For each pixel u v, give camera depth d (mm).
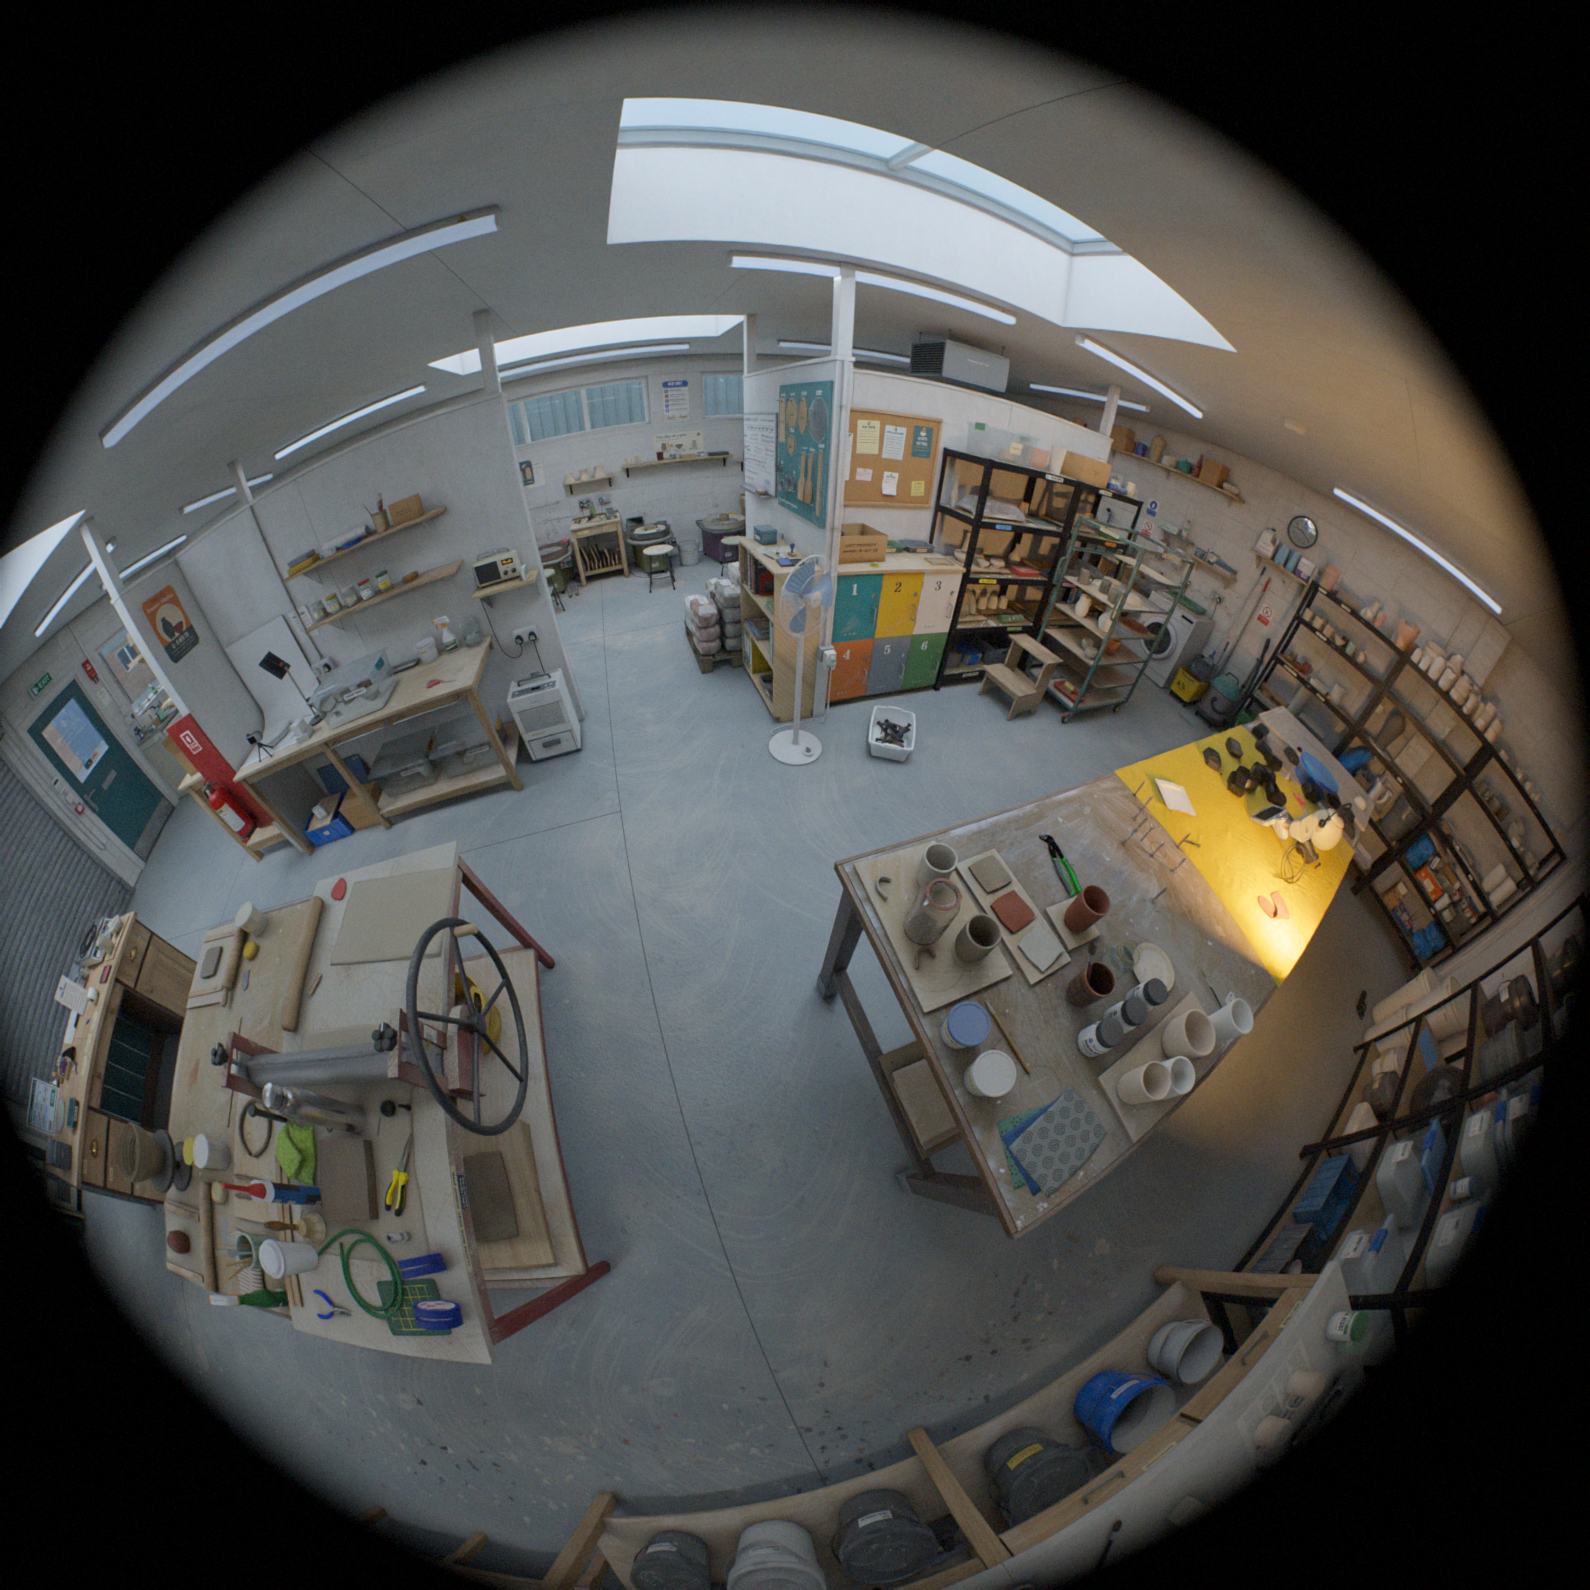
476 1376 631
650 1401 699
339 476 1232
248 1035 755
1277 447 1244
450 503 1637
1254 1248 675
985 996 882
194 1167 405
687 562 4940
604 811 2414
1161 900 1015
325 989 847
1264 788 1324
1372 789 1668
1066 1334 772
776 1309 981
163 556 1784
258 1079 563
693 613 3029
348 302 443
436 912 1036
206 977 811
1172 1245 898
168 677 986
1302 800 1297
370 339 779
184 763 1363
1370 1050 1006
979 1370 745
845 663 2768
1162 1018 799
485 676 2443
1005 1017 848
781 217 752
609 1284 1004
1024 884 1067
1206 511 2655
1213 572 2880
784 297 1520
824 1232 1173
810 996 1775
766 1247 1138
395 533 1602
